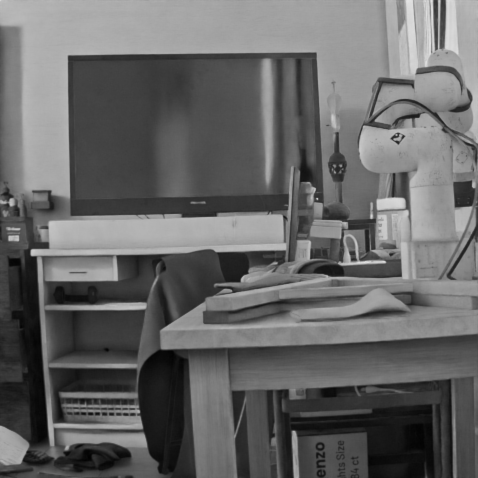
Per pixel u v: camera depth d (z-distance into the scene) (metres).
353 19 4.588
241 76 4.200
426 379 1.189
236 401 3.091
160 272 3.343
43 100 4.524
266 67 4.227
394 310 1.244
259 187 4.139
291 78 4.240
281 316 1.316
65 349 4.126
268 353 1.194
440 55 2.014
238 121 4.167
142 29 4.577
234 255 3.621
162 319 3.243
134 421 3.823
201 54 4.179
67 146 4.492
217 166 4.119
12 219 4.026
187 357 3.181
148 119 4.095
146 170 4.059
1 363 3.723
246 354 1.193
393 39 4.301
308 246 2.514
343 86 4.540
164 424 3.293
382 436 3.080
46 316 3.859
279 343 1.153
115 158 4.042
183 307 3.299
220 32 4.576
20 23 4.579
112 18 4.584
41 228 4.270
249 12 4.591
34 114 4.513
